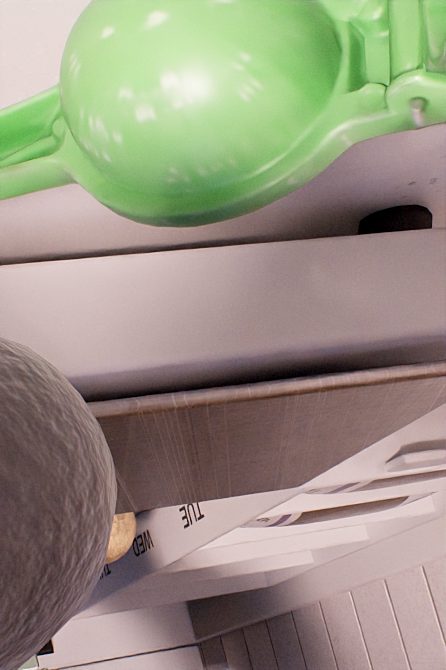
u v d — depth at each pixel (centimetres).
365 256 42.2
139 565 98.0
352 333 41.1
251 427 44.5
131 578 100.1
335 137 24.7
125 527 82.9
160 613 133.7
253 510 77.5
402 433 73.8
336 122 24.8
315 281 41.4
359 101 24.8
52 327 38.5
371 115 24.5
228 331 40.0
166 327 39.5
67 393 7.7
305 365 42.6
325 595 122.1
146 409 39.4
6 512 6.8
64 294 39.0
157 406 39.5
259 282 40.9
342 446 51.5
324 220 44.3
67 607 7.4
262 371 42.2
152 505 56.3
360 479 72.2
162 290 39.9
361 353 42.5
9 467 6.9
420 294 42.3
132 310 39.4
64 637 129.8
